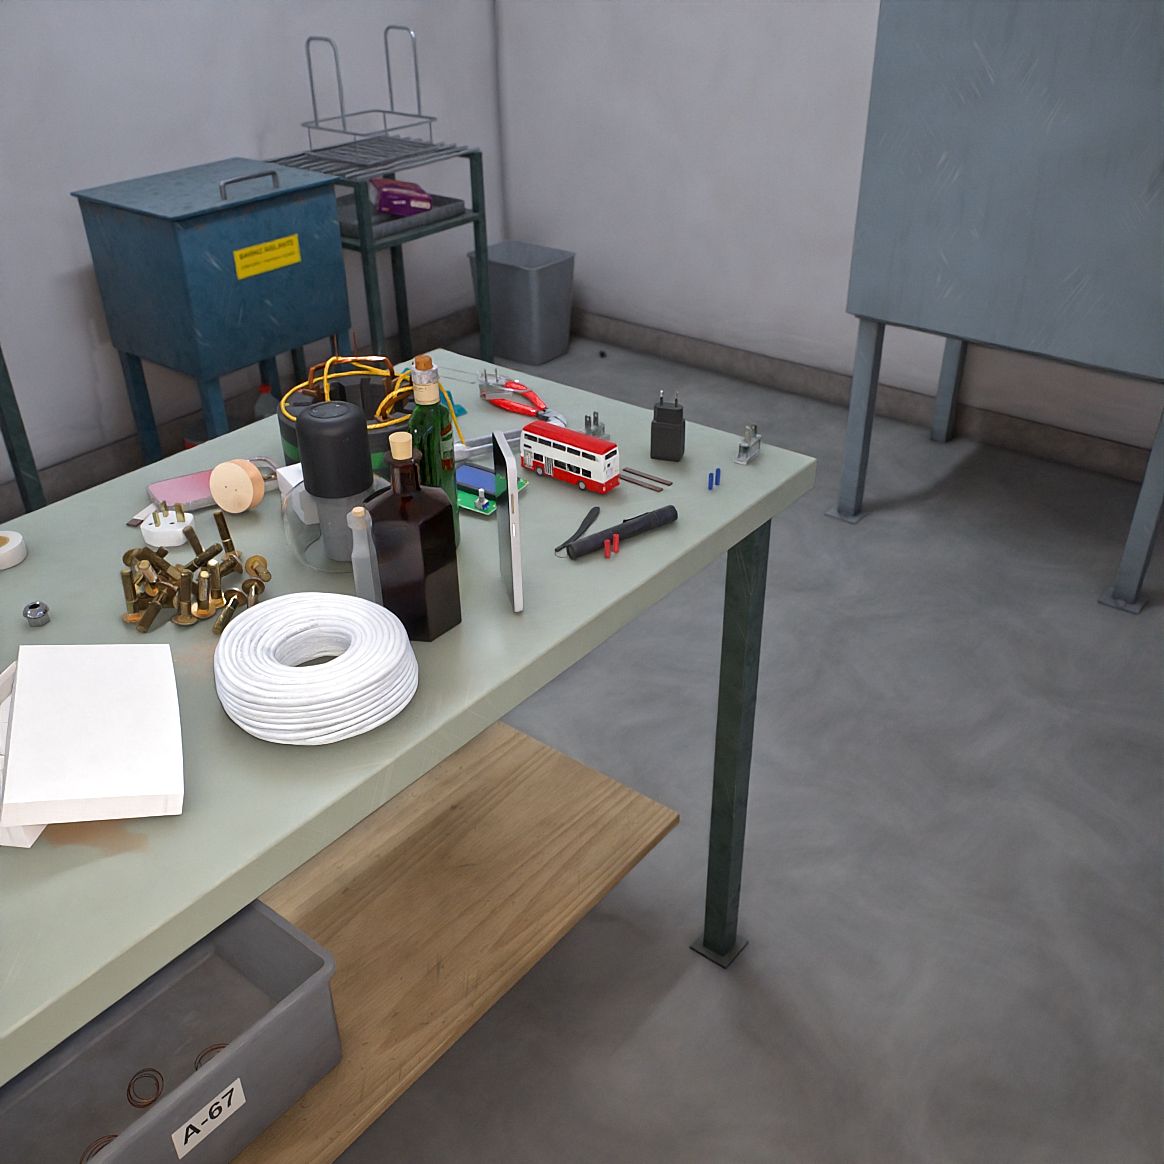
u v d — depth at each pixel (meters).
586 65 3.856
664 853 2.068
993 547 2.977
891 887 1.991
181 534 1.251
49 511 1.334
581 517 1.302
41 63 2.877
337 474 1.157
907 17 2.415
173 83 3.165
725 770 1.669
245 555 1.241
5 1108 1.409
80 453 3.304
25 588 1.190
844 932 1.908
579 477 1.351
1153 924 1.913
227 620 1.117
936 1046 1.722
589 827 1.815
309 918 1.665
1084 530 3.046
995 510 3.148
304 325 3.096
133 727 0.937
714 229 3.813
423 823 1.829
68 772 0.879
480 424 1.527
